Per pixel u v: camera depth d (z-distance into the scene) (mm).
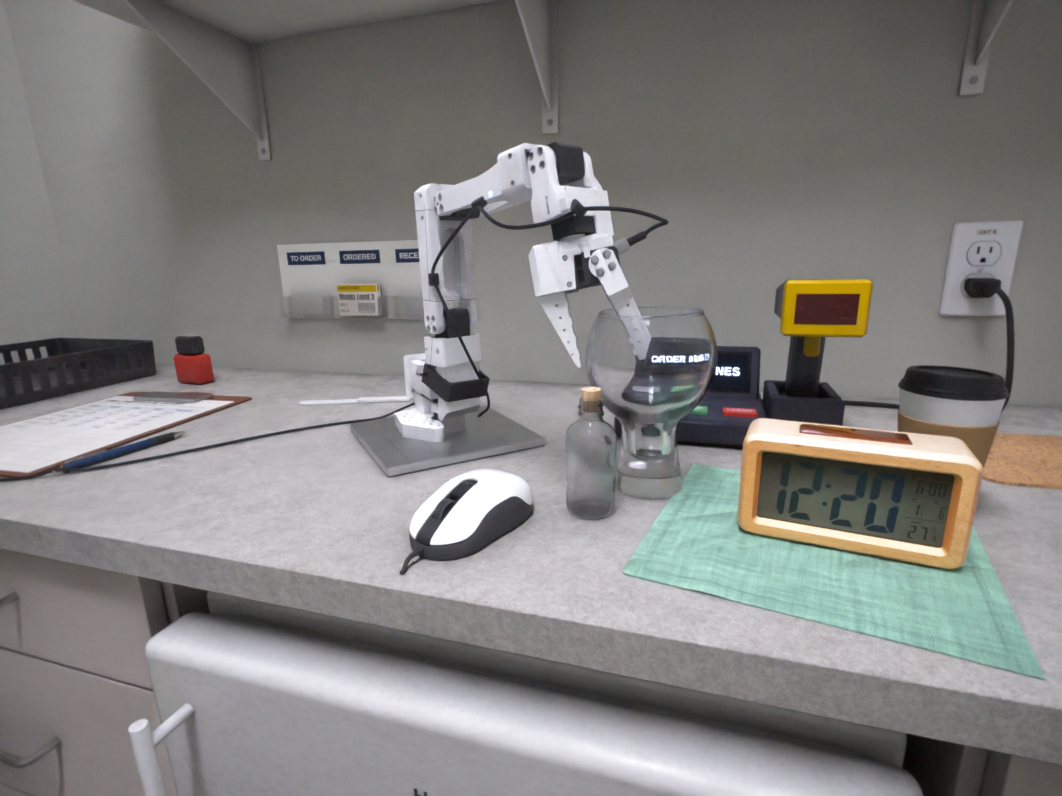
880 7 659
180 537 420
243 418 738
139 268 1113
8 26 1061
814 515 384
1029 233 669
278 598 384
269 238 1001
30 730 585
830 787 302
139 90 1008
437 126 857
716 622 309
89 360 924
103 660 512
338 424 696
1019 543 383
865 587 336
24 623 537
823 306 511
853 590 333
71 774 582
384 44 851
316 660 408
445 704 365
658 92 753
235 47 884
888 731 333
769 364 796
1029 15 621
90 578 486
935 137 674
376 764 382
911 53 661
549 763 334
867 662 277
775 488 392
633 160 784
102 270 1145
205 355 949
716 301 796
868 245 723
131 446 610
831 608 317
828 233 733
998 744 259
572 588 344
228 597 484
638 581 350
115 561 429
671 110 754
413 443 591
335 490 499
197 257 1062
